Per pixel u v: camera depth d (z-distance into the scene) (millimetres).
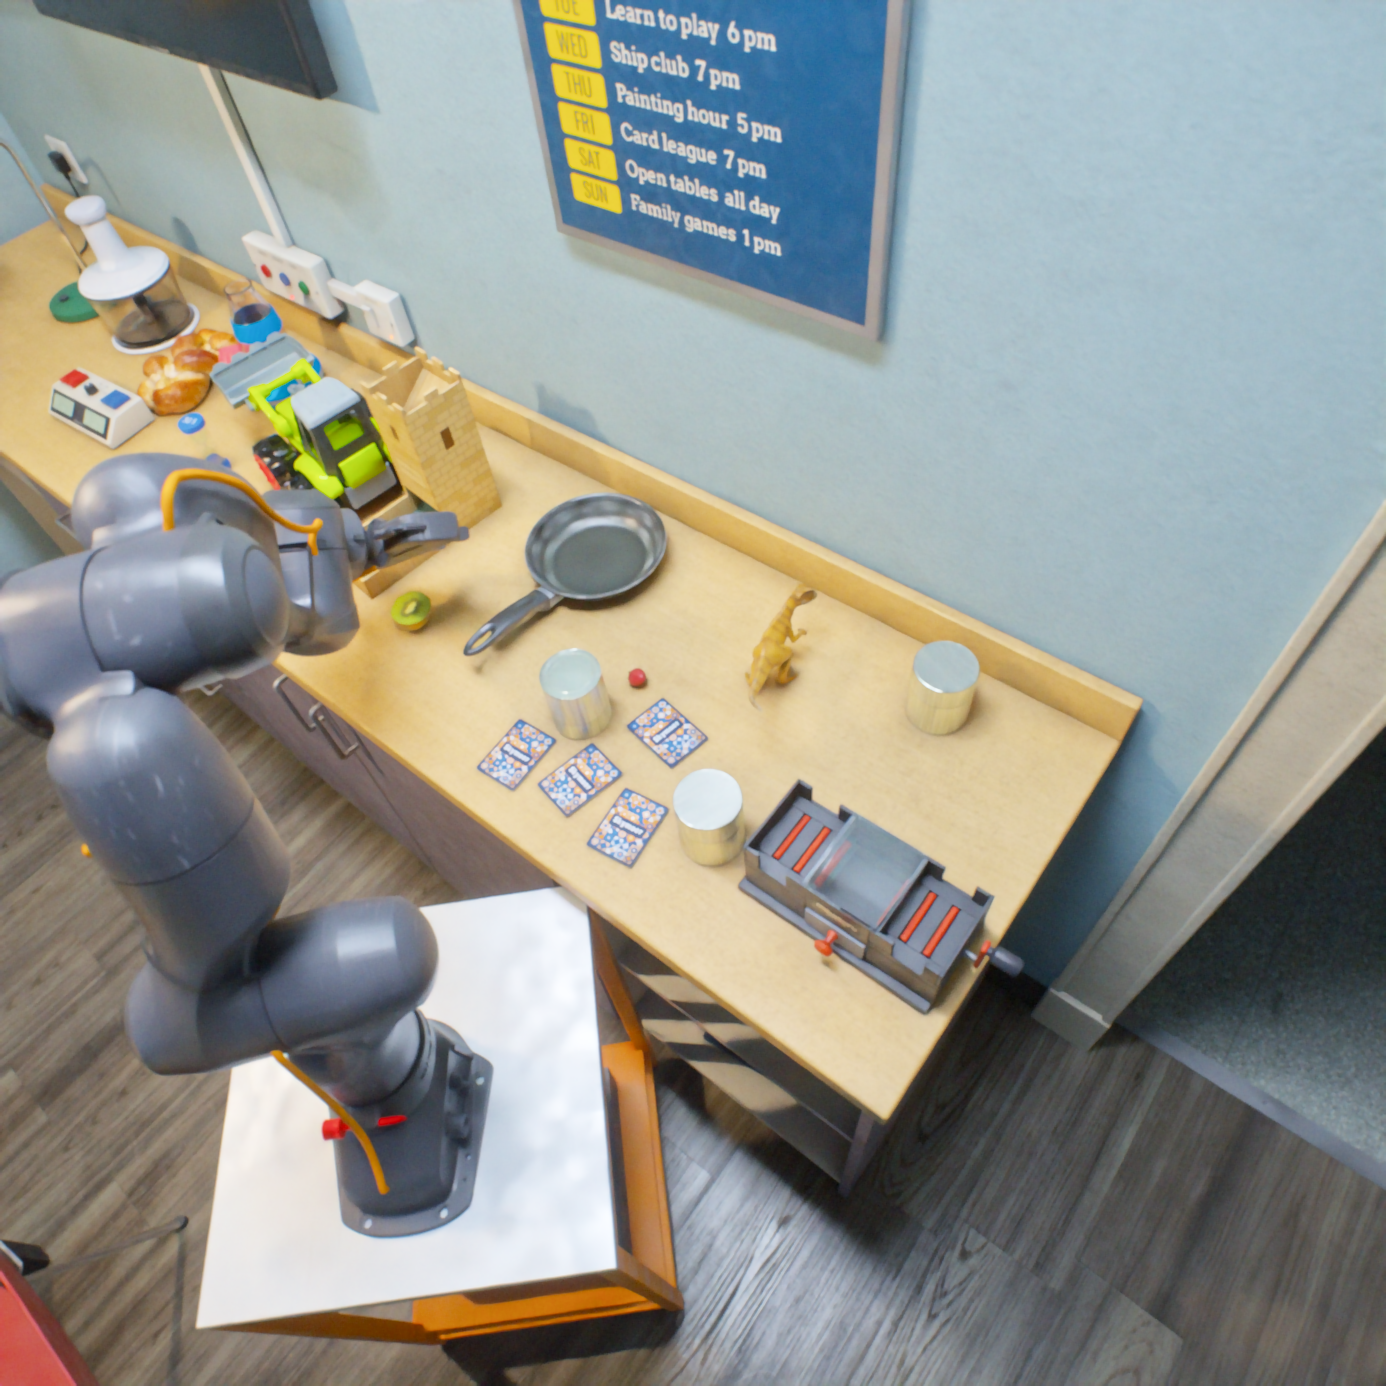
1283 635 916
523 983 1120
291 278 1659
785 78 835
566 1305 1485
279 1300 949
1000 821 1089
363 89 1240
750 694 1120
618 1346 1569
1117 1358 1493
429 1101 960
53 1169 1825
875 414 1061
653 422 1337
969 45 734
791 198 917
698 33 859
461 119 1160
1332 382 733
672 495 1388
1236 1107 1685
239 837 667
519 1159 1006
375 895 2105
